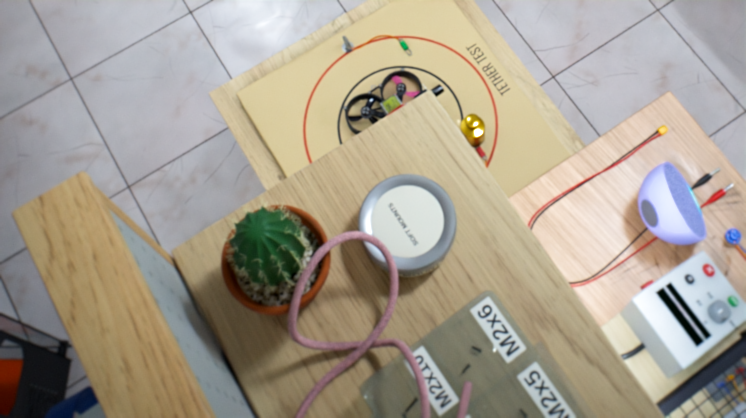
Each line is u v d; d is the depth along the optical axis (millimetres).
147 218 2112
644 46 2283
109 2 2357
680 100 2220
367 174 743
